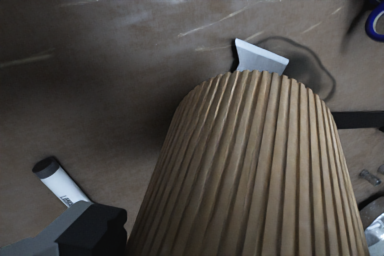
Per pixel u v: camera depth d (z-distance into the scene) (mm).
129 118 189
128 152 206
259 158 66
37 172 168
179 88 191
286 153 69
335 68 243
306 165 67
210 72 193
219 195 59
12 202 191
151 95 185
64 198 187
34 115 162
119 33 154
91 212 59
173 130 107
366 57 250
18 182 184
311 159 70
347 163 358
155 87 183
